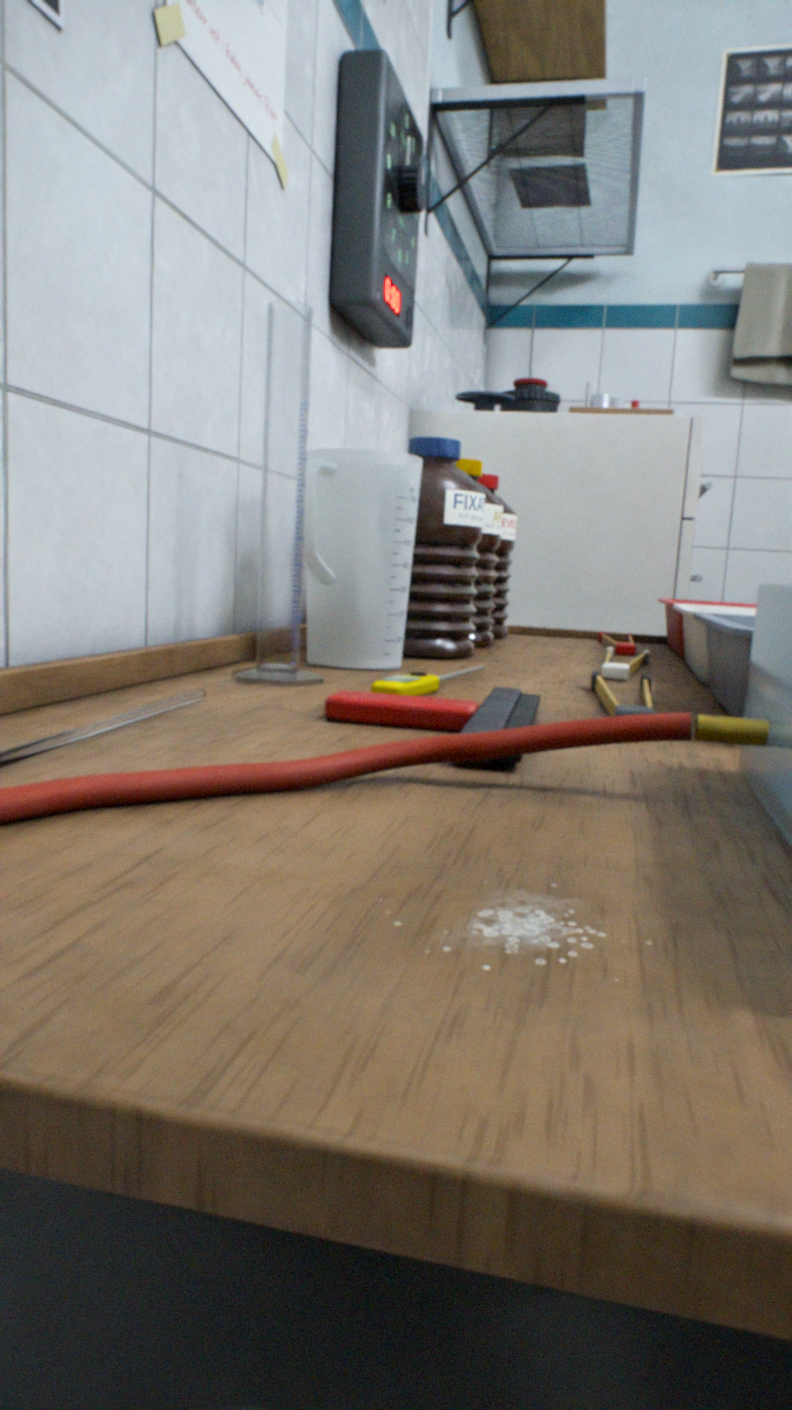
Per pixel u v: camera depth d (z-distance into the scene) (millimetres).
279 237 798
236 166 703
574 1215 129
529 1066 159
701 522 1981
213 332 689
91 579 556
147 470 611
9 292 461
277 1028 167
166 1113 142
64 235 501
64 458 519
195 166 639
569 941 214
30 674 474
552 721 535
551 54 1698
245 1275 630
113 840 269
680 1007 184
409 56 1164
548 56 1705
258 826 292
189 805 312
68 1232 439
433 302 1445
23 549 490
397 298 1010
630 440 1291
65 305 507
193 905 223
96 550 559
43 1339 419
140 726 448
